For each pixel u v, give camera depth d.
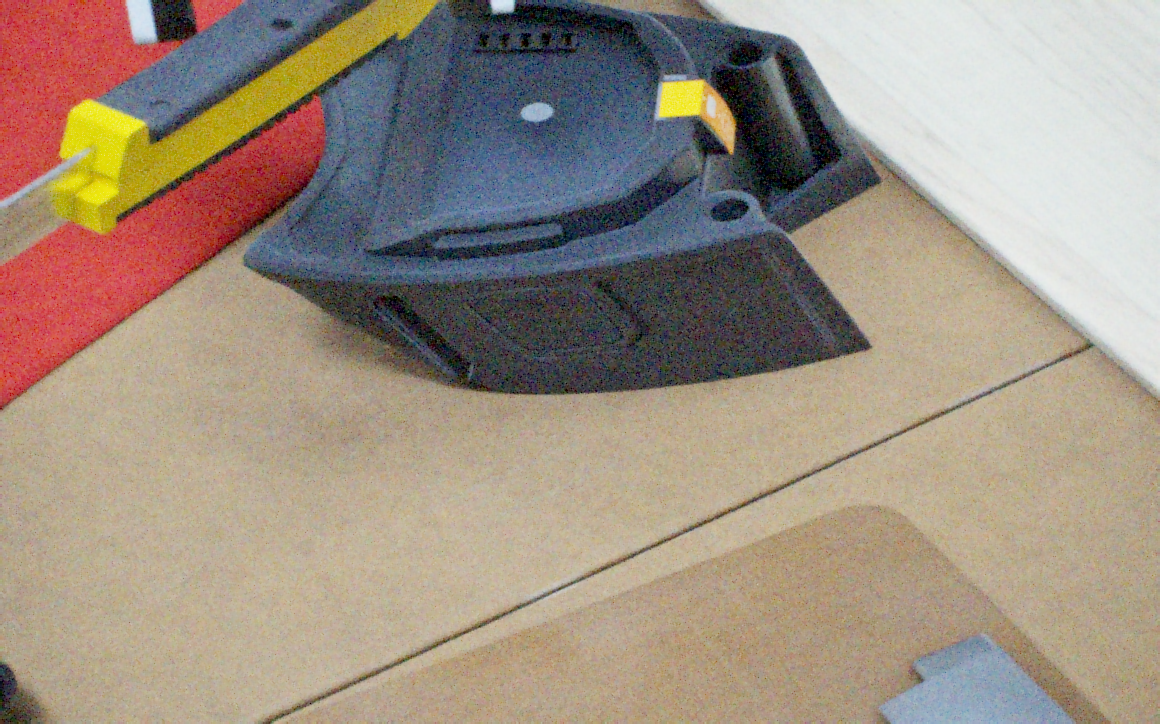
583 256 0.813
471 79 0.856
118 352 0.877
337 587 0.814
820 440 0.845
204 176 0.926
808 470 0.838
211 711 0.786
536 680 0.786
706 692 0.782
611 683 0.785
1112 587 0.805
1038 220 0.893
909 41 0.950
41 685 0.794
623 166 0.824
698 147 0.833
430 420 0.855
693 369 0.856
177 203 0.918
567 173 0.825
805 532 0.818
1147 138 0.916
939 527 0.822
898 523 0.819
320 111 0.945
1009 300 0.880
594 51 0.860
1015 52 0.945
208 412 0.860
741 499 0.831
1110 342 0.858
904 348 0.868
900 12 0.960
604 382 0.856
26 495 0.840
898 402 0.854
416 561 0.819
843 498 0.830
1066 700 0.776
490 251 0.815
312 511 0.833
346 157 0.861
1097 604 0.801
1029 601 0.803
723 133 0.838
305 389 0.865
